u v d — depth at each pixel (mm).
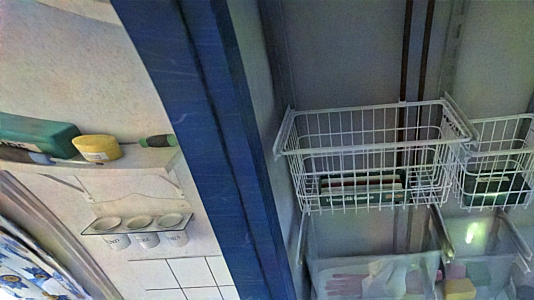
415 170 930
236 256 736
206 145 574
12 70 951
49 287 1310
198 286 1417
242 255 734
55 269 1258
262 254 747
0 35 917
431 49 821
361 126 935
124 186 1121
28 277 1275
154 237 1177
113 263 1342
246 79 591
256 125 637
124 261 1335
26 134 907
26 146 924
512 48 830
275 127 857
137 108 966
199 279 1390
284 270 816
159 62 500
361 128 939
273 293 829
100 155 925
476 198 871
